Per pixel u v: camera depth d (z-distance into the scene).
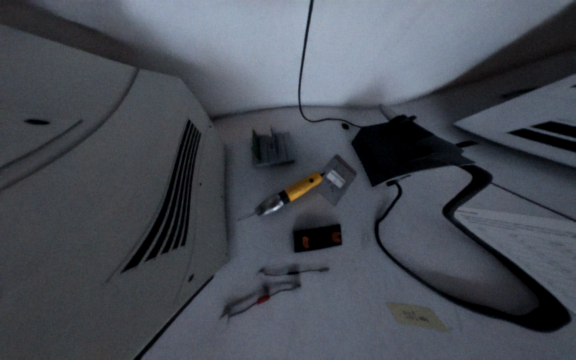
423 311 0.297
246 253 0.332
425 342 0.285
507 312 0.314
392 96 0.552
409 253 0.331
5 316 0.105
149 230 0.138
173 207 0.164
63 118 0.163
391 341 0.279
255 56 0.342
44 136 0.152
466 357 0.287
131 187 0.131
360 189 0.408
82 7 0.320
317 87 0.470
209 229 0.249
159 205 0.147
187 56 0.339
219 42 0.318
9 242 0.115
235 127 0.514
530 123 0.438
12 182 0.135
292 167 0.440
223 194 0.376
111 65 0.210
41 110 0.166
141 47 0.340
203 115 0.276
